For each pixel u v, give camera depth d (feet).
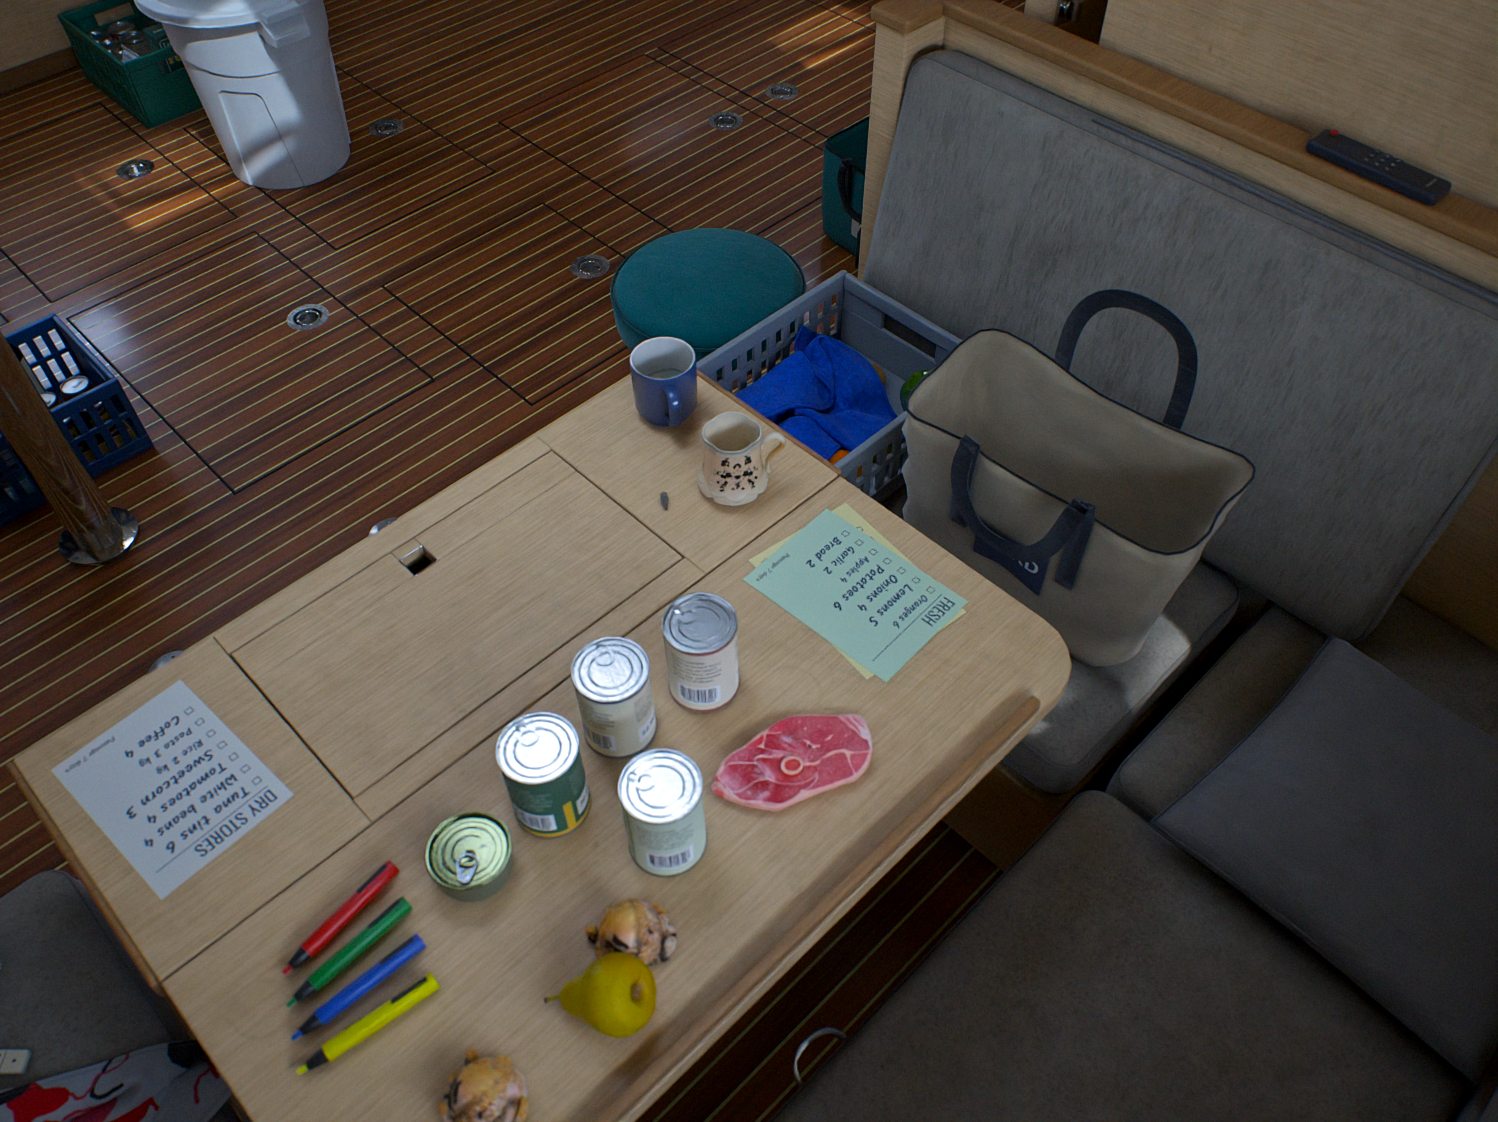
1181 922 4.550
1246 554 5.400
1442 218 4.499
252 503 8.074
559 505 4.765
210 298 9.483
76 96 11.462
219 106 9.825
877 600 4.446
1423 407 4.610
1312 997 4.364
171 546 7.834
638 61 11.830
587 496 4.795
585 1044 3.431
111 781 3.981
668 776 3.587
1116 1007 4.351
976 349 5.334
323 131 10.242
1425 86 4.551
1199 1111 4.122
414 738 4.082
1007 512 4.913
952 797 3.931
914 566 4.550
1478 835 4.340
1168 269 5.118
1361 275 4.593
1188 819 4.553
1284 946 4.494
